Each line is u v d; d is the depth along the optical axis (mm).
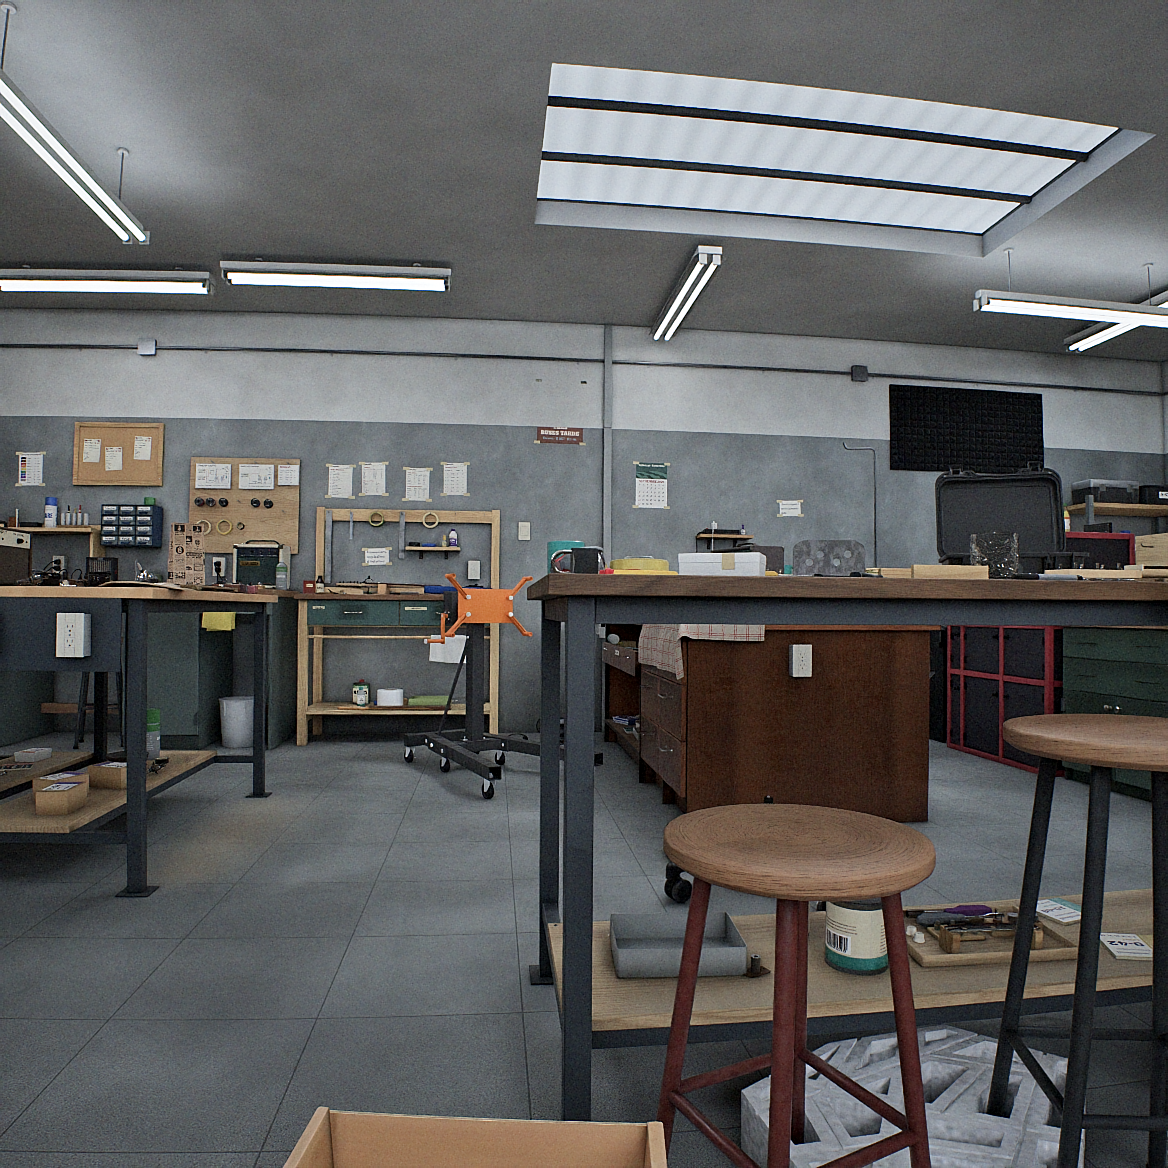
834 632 2978
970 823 2965
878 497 5496
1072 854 2554
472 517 5161
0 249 4050
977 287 4551
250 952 1800
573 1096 1119
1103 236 3847
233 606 2970
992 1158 939
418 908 2105
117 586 2227
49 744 4420
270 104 2910
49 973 1644
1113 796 3360
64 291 4647
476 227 3932
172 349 4986
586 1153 699
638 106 3126
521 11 2446
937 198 3820
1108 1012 1512
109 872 2311
